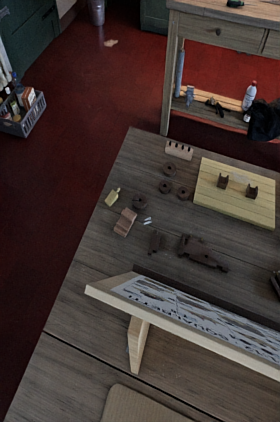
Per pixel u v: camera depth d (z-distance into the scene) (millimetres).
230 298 589
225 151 1973
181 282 606
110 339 542
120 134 2044
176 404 487
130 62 2564
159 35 2844
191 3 1358
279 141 2038
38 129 2058
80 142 1993
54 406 482
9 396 1174
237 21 1330
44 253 1527
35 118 2077
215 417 483
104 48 2687
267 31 1346
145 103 2244
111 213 698
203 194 719
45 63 2529
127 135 850
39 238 1576
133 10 3136
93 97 2274
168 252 644
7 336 1298
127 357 525
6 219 1638
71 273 612
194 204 717
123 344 537
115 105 2224
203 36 1465
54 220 1641
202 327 290
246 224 688
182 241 648
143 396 490
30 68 2481
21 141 1988
